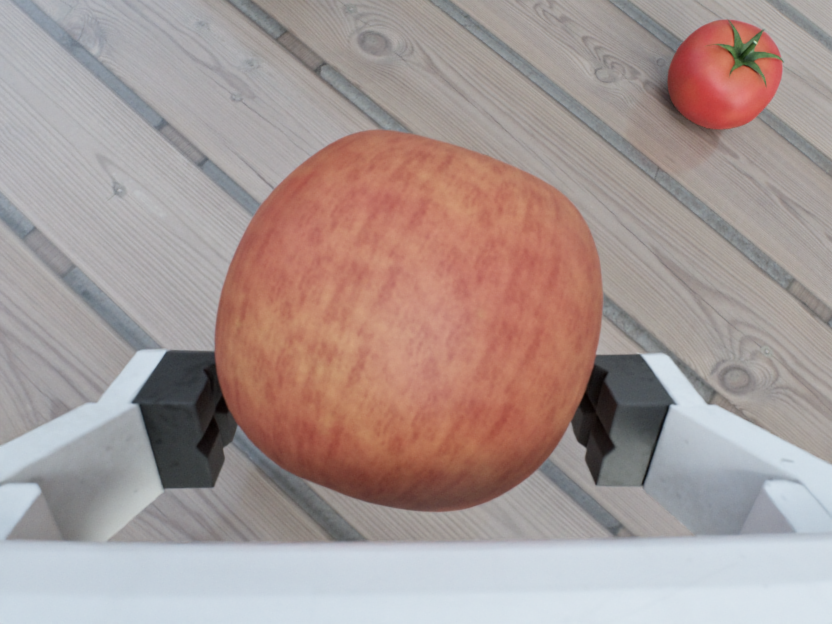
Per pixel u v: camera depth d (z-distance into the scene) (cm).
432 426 6.5
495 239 6.6
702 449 7.8
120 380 8.2
